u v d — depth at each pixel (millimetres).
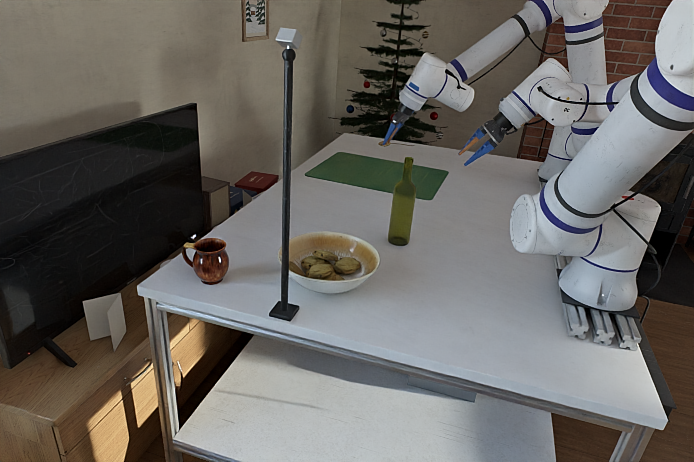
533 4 1856
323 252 1397
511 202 2076
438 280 1439
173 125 1774
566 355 1163
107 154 1487
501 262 1571
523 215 1243
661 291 3075
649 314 2833
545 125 3677
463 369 1095
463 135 4271
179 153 1842
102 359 1438
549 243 1204
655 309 2888
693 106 780
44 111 1567
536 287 1443
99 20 1710
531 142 3796
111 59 1797
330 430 1619
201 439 1549
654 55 3334
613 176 965
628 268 1238
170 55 2115
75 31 1623
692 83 751
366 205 1927
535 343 1197
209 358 2020
